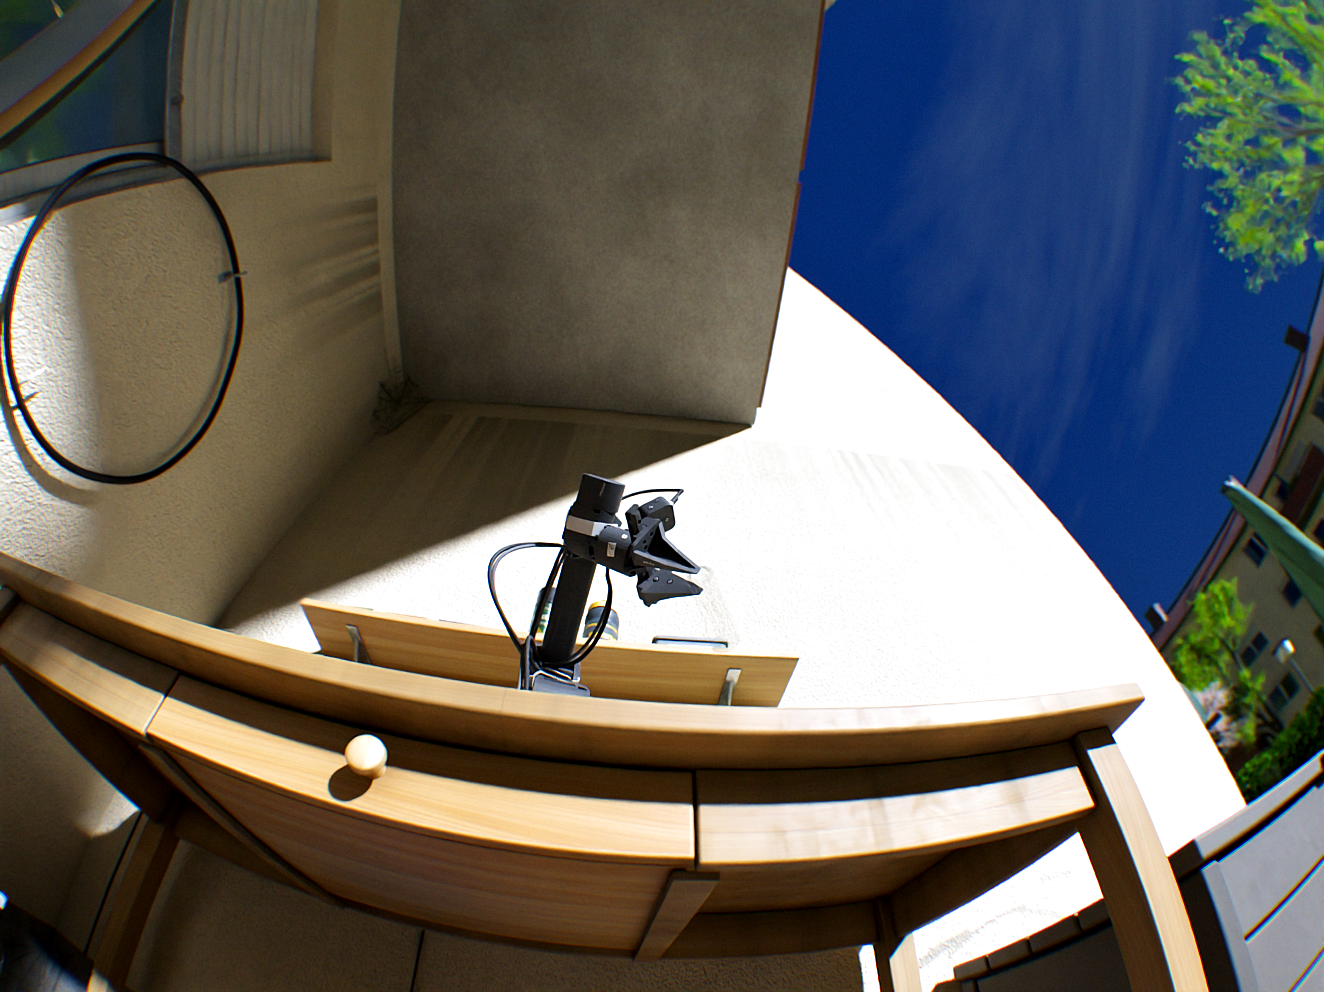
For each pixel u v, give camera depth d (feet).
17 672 0.992
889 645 4.040
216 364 3.136
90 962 0.959
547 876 1.075
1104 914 1.116
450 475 5.500
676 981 1.947
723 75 4.664
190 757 0.930
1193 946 0.531
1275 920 0.514
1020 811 1.022
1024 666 3.863
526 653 1.910
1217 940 0.595
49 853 1.190
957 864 1.630
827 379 9.308
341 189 4.296
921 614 4.371
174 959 1.305
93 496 2.040
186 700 1.019
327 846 1.161
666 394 6.950
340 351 5.044
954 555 5.158
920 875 1.855
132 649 1.076
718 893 1.838
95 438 2.019
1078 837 2.470
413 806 0.970
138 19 0.409
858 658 3.909
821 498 5.832
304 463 4.637
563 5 4.154
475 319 6.362
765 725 1.091
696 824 1.038
